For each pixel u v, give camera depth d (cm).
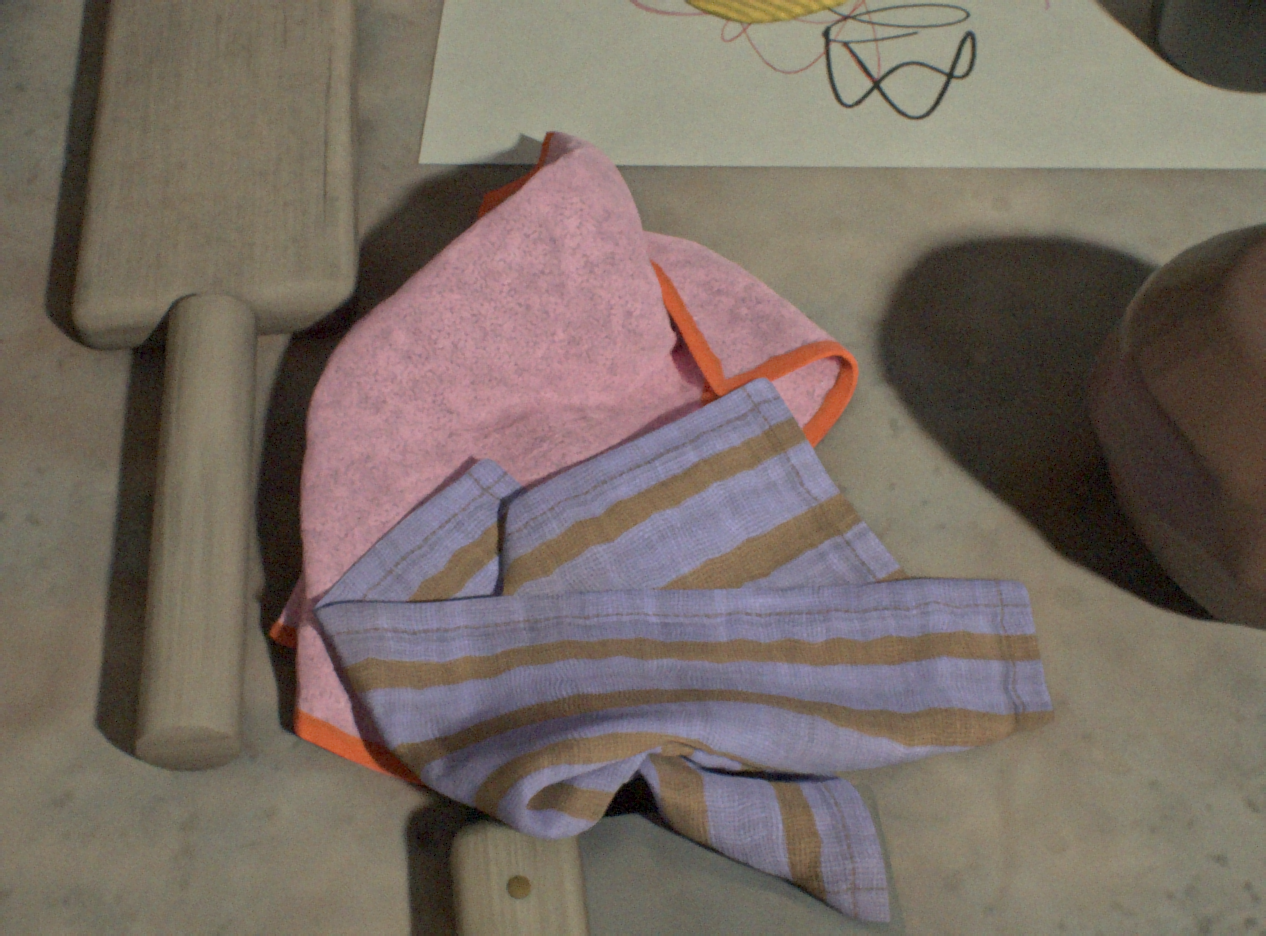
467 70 61.7
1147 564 48.7
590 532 48.0
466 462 50.3
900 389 52.7
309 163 56.2
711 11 62.9
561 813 41.1
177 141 57.0
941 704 45.3
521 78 61.4
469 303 50.4
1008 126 59.1
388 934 43.1
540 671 45.4
